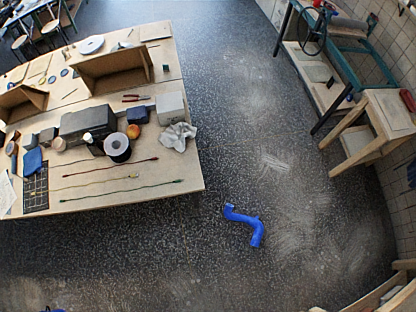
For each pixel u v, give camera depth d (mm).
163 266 1615
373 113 1233
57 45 2685
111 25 2793
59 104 1251
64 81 1330
